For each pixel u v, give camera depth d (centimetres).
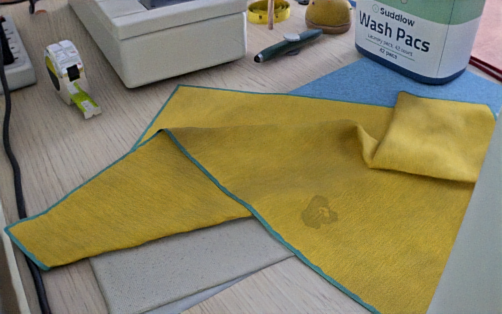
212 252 36.6
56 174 44.4
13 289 43.0
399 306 32.3
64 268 35.5
